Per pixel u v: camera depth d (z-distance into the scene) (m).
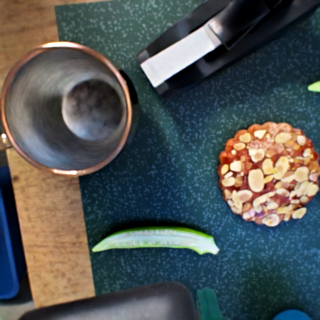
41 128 0.285
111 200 0.330
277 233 0.339
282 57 0.307
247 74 0.309
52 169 0.222
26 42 0.301
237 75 0.309
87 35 0.301
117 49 0.303
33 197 0.328
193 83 0.272
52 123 0.301
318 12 0.300
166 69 0.246
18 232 0.838
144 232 0.323
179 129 0.318
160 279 0.346
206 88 0.311
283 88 0.312
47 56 0.245
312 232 0.339
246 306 0.353
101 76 0.304
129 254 0.340
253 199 0.315
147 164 0.323
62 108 0.311
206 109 0.315
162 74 0.245
